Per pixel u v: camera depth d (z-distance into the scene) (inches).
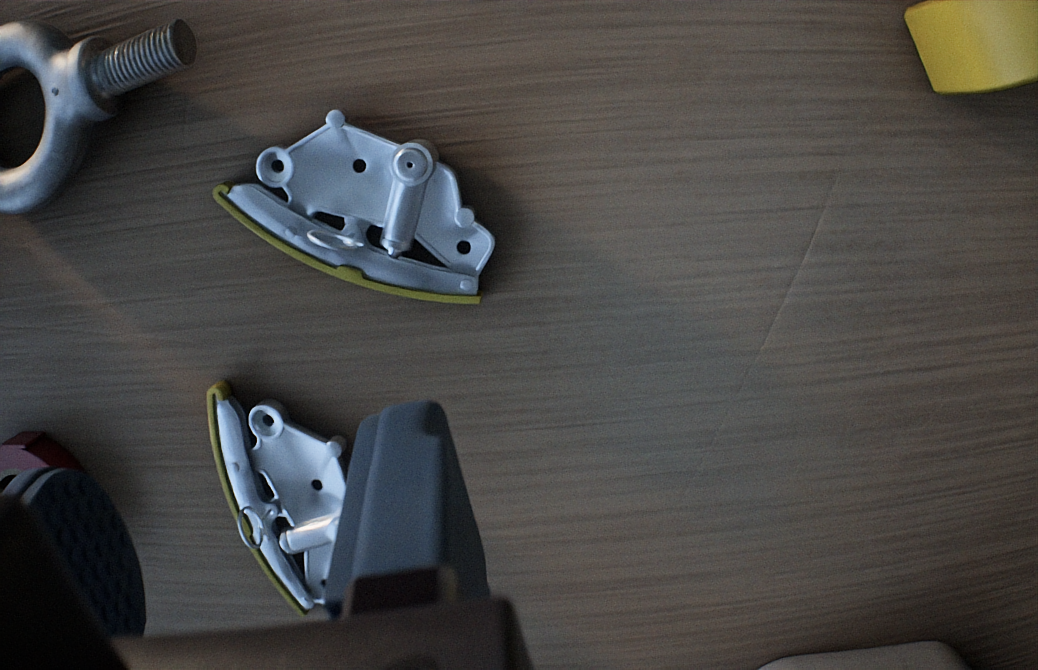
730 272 12.13
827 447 12.68
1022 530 12.95
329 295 12.42
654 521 13.05
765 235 11.98
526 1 11.37
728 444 12.72
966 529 12.96
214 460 13.11
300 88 11.75
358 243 11.29
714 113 11.62
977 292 12.03
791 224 11.93
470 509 4.96
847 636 13.49
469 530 4.19
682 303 12.25
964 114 11.41
